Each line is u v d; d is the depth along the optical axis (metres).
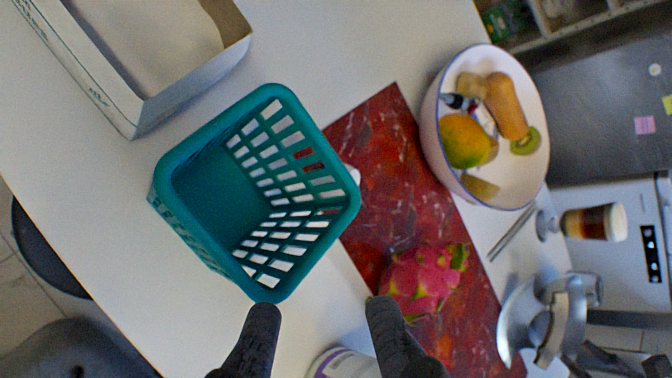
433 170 0.453
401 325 0.120
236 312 0.301
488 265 0.561
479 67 0.554
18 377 0.567
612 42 1.304
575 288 0.669
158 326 0.261
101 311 0.821
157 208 0.262
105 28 0.232
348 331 0.374
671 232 1.427
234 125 0.237
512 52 1.823
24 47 0.218
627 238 1.635
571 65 1.390
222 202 0.301
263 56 0.344
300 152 0.358
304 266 0.217
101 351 0.693
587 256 1.852
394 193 0.437
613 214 0.571
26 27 0.219
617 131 1.404
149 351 0.254
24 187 0.215
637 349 1.672
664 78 1.171
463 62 0.512
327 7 0.403
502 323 0.559
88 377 0.643
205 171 0.295
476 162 0.435
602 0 1.667
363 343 0.385
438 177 0.456
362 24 0.436
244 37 0.250
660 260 1.564
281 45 0.358
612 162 1.489
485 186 0.449
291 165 0.267
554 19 1.724
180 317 0.272
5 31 0.210
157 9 0.259
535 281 0.671
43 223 0.220
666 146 1.291
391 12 0.475
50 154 0.227
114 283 0.245
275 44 0.353
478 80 0.509
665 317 2.119
